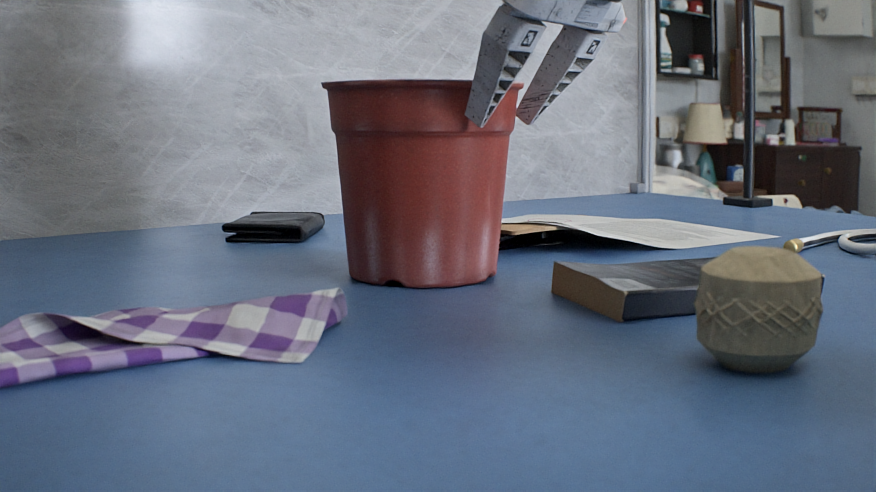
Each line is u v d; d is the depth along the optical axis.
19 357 0.470
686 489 0.315
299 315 0.547
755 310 0.445
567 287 0.663
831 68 4.360
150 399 0.418
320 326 0.543
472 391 0.443
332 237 0.994
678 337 0.546
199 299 0.656
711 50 3.822
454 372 0.477
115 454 0.344
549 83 0.715
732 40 4.093
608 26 0.688
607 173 1.534
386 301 0.658
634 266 0.688
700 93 3.952
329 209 1.218
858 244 0.862
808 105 4.504
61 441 0.353
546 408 0.416
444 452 0.360
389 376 0.469
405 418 0.403
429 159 0.682
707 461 0.341
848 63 4.270
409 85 0.664
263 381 0.455
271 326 0.536
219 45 1.096
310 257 0.856
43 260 0.819
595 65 1.493
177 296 0.665
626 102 1.547
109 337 0.526
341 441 0.372
